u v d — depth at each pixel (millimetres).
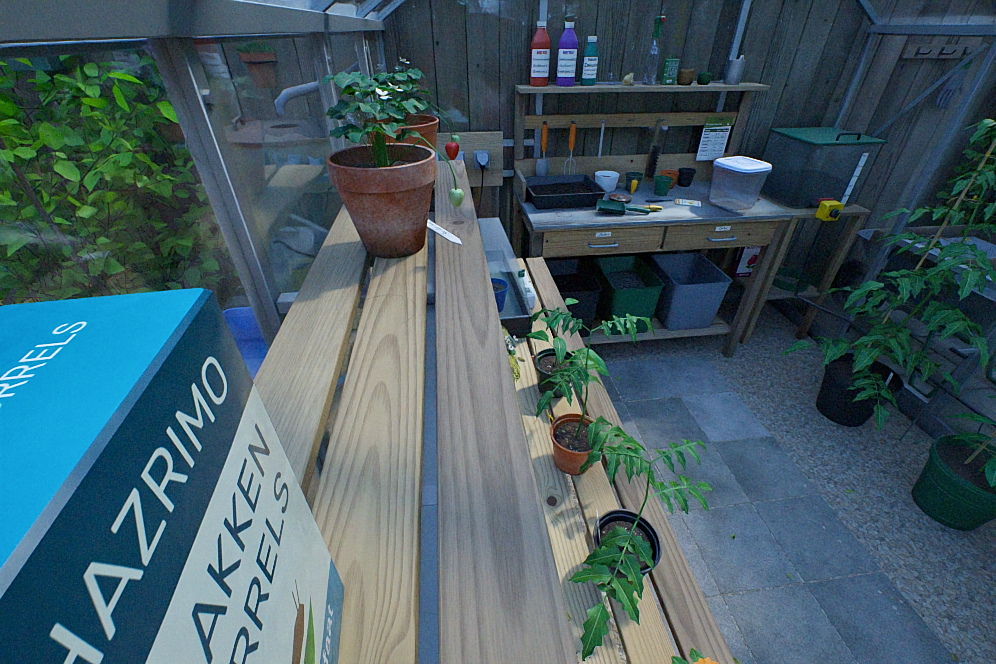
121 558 84
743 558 1516
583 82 1962
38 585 67
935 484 1592
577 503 1692
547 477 858
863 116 2380
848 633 1326
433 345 500
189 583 104
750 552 1533
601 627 538
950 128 1810
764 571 1479
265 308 542
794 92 2258
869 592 1423
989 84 2368
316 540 206
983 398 2181
